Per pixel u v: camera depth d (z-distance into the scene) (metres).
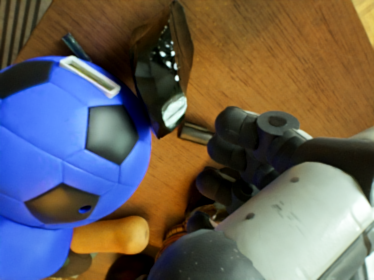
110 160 0.175
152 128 0.188
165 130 0.184
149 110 0.178
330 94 0.288
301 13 0.234
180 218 0.429
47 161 0.154
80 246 0.389
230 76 0.270
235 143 0.130
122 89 0.202
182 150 0.333
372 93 0.290
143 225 0.391
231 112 0.128
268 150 0.115
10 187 0.156
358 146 0.061
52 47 0.245
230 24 0.237
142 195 0.388
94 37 0.240
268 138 0.115
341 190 0.053
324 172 0.058
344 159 0.060
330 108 0.300
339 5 0.230
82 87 0.172
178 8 0.214
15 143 0.150
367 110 0.304
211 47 0.250
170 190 0.383
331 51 0.257
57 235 0.205
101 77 0.187
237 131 0.125
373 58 0.263
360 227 0.051
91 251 0.394
